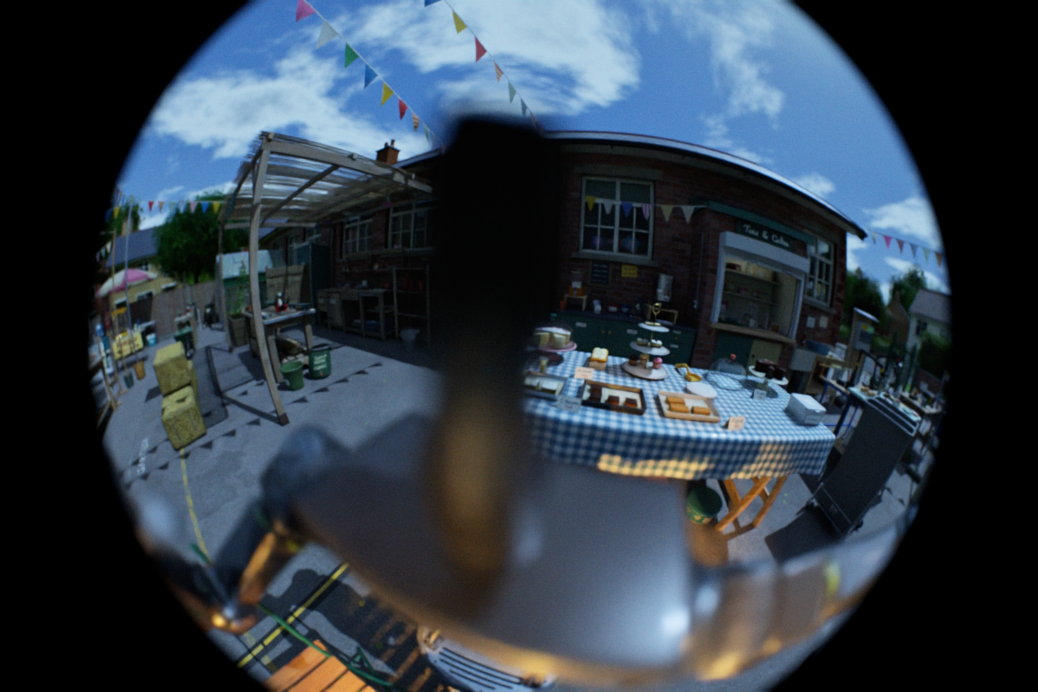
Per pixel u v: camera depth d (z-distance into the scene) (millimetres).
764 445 586
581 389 1037
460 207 53
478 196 54
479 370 64
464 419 68
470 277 57
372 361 2936
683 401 874
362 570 76
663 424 768
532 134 52
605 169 2621
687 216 2035
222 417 1102
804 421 585
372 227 4007
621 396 970
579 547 110
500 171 53
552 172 57
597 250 3052
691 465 690
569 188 2848
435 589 77
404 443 191
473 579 87
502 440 73
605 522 126
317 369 2199
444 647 297
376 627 375
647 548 102
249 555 75
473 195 53
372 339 3824
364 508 118
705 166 2086
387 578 76
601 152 2546
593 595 77
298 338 3526
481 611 69
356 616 387
